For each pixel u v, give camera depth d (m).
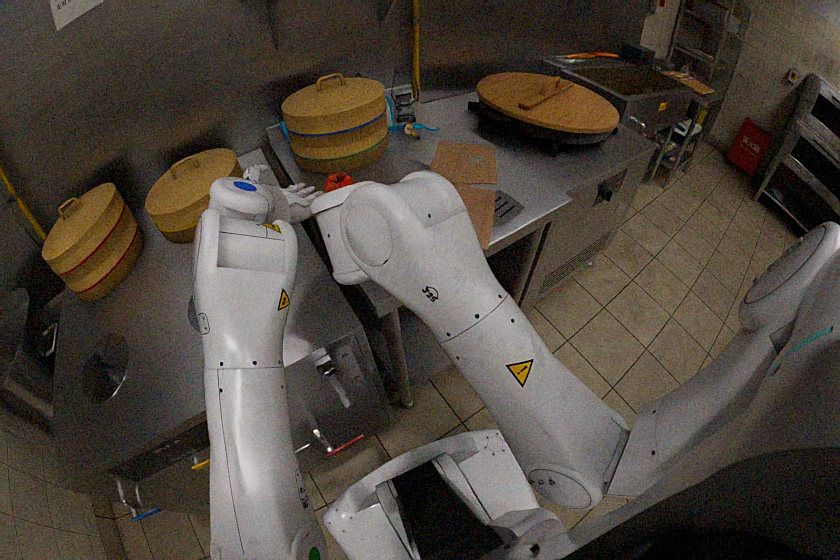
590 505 0.243
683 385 0.198
